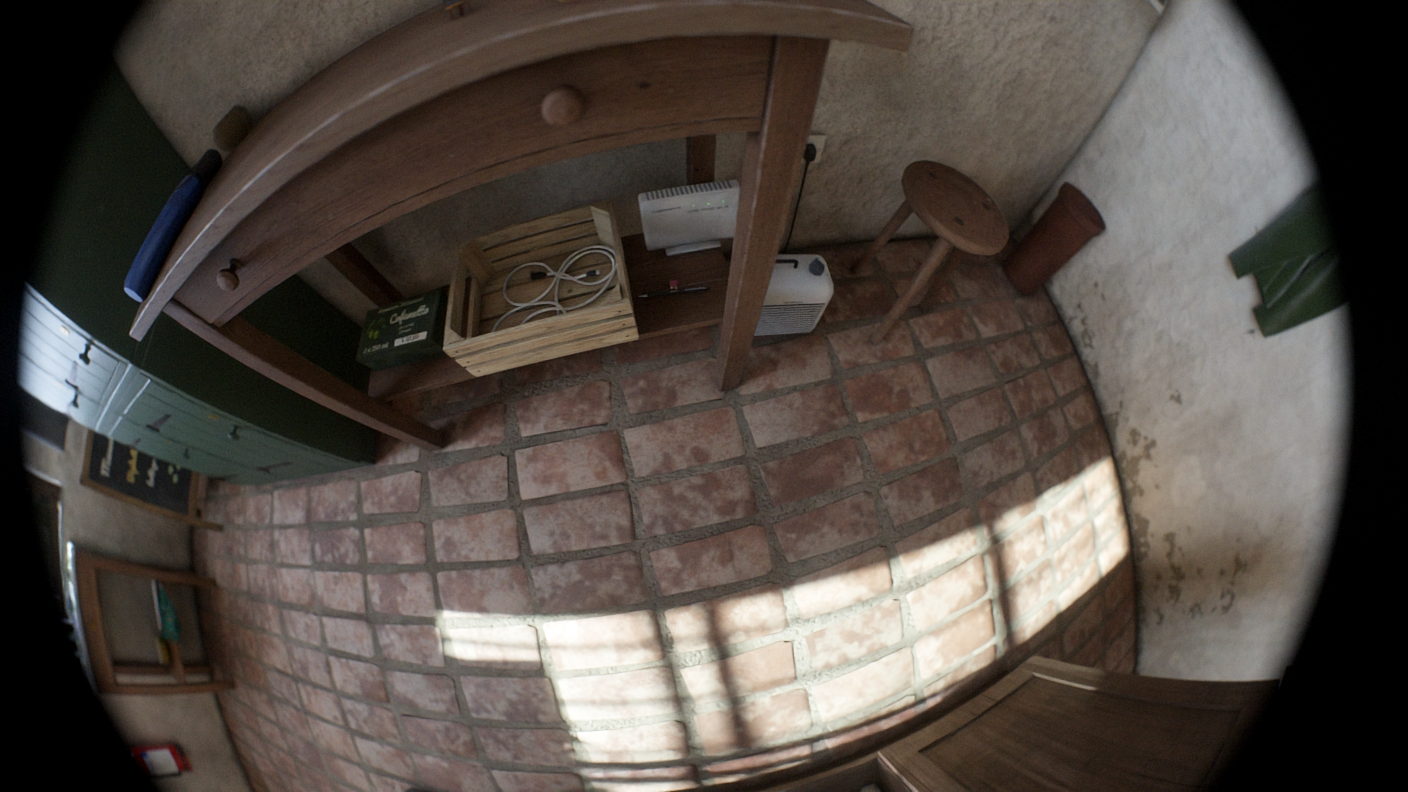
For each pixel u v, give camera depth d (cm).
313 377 48.2
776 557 82.5
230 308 25.2
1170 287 50.6
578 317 59.2
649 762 62.3
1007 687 50.1
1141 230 57.1
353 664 65.6
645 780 59.7
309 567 76.3
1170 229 44.4
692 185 67.5
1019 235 118.6
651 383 98.9
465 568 81.0
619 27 16.4
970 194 65.6
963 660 67.5
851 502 86.3
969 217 62.4
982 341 102.9
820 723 65.2
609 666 72.9
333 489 86.8
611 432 94.2
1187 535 42.4
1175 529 48.9
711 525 85.8
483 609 77.0
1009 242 121.0
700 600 79.2
